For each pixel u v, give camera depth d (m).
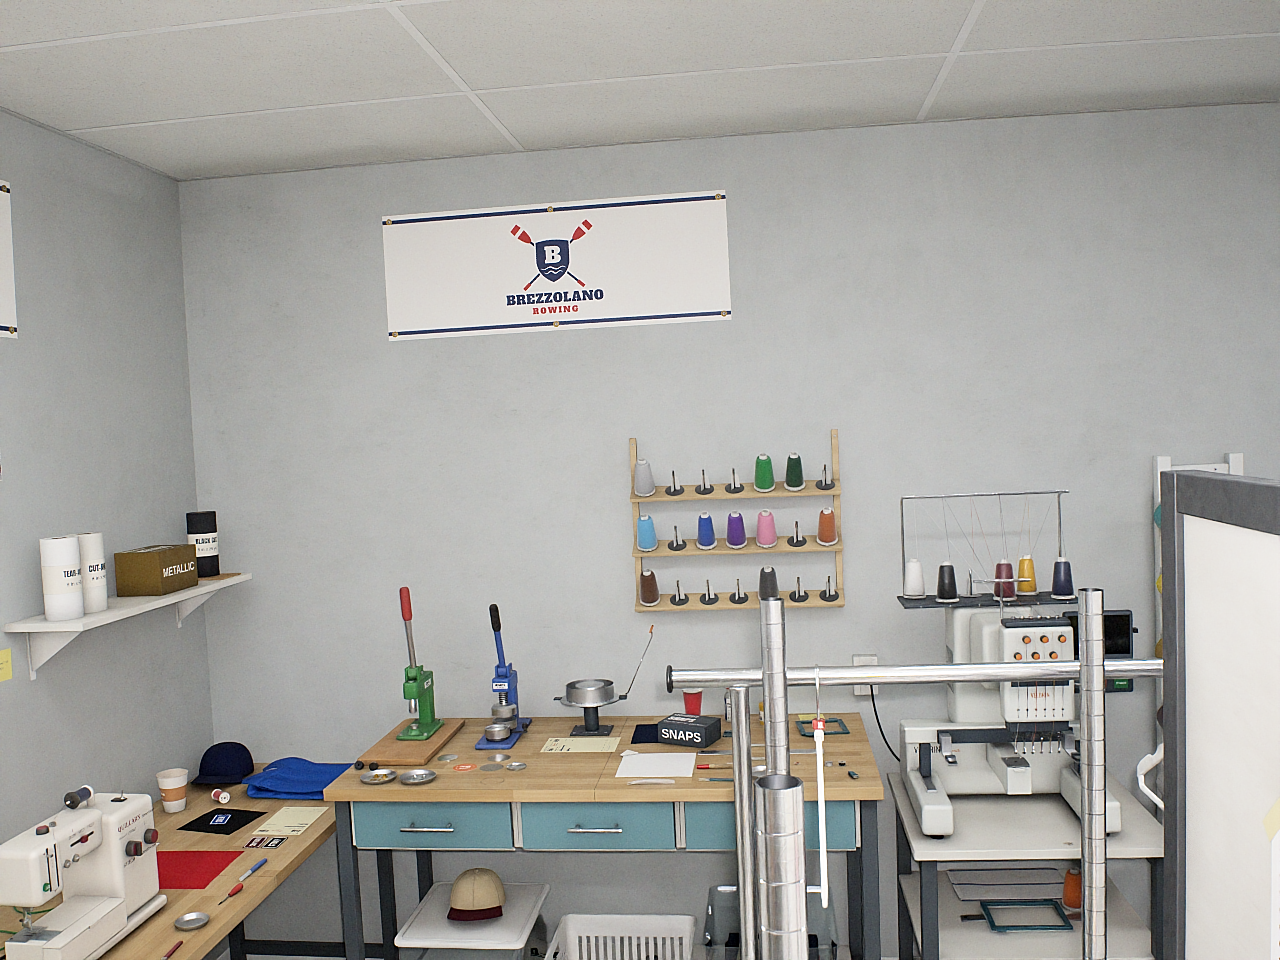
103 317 3.111
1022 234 3.243
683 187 3.355
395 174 3.460
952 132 3.250
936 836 2.774
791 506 3.370
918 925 2.935
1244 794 0.936
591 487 3.441
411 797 2.812
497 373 3.456
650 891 3.491
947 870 3.267
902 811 2.985
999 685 2.818
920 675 1.364
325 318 3.513
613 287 3.395
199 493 3.598
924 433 3.310
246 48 2.378
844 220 3.303
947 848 2.712
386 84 2.684
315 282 3.511
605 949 3.424
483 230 3.433
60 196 2.926
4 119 2.703
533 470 3.460
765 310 3.346
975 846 2.714
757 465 3.272
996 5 2.323
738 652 3.415
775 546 3.315
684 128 3.226
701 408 3.386
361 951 2.903
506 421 3.461
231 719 3.630
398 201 3.463
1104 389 3.240
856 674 1.374
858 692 3.331
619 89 2.820
